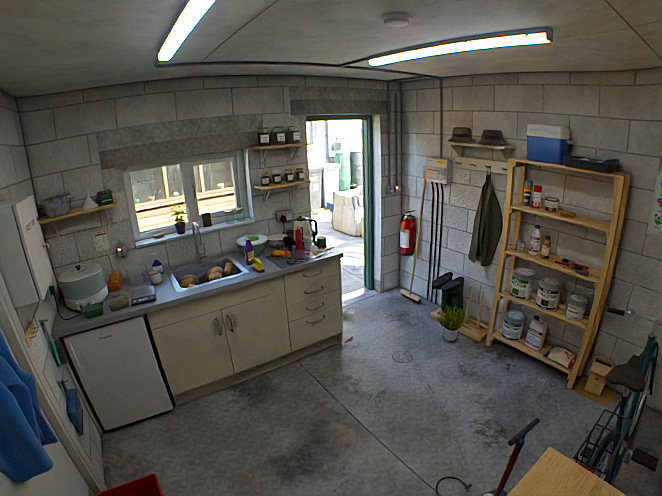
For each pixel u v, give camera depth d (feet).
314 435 7.149
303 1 3.442
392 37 5.241
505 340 9.232
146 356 6.978
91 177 7.040
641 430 5.981
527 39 4.089
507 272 9.653
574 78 6.633
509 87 8.160
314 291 9.013
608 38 3.887
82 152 6.762
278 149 9.580
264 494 5.716
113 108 6.892
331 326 9.862
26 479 3.079
